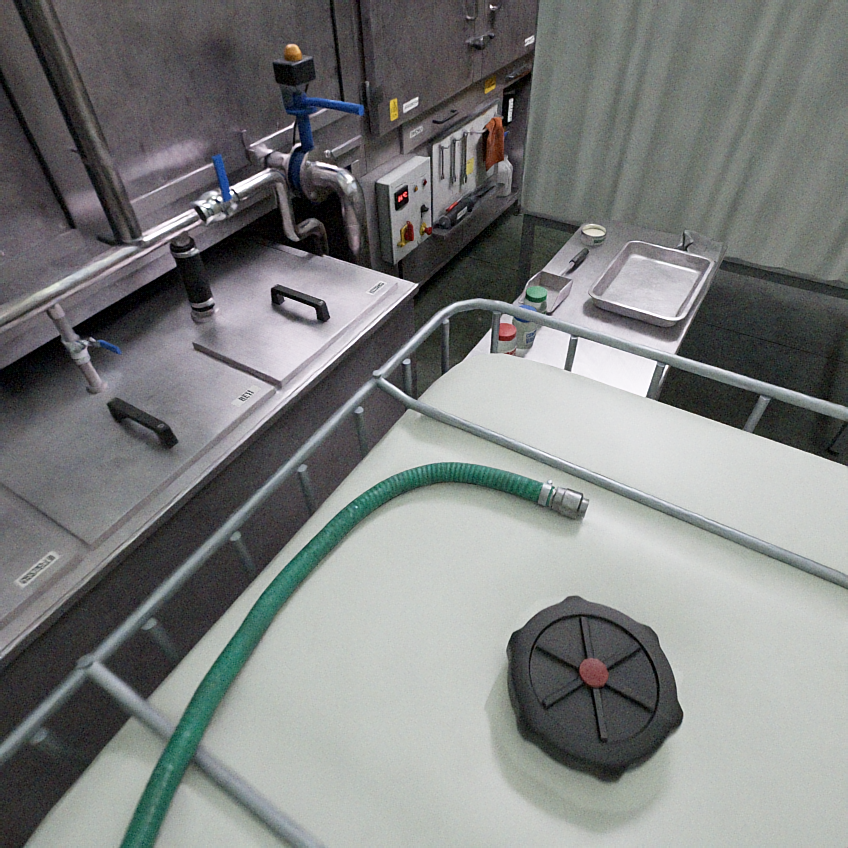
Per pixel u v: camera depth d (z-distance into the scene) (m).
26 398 1.411
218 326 1.564
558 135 2.110
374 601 0.732
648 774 0.611
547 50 1.957
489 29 2.606
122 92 1.368
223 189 1.457
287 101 1.640
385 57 2.075
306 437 1.526
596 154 2.087
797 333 2.918
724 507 0.818
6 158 1.215
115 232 1.376
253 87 1.676
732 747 0.609
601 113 1.991
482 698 0.667
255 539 1.494
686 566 0.755
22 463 1.232
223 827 0.568
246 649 0.670
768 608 0.711
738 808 0.568
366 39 1.998
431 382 2.728
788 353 2.809
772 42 1.642
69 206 1.352
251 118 1.709
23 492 1.176
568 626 0.679
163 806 0.552
